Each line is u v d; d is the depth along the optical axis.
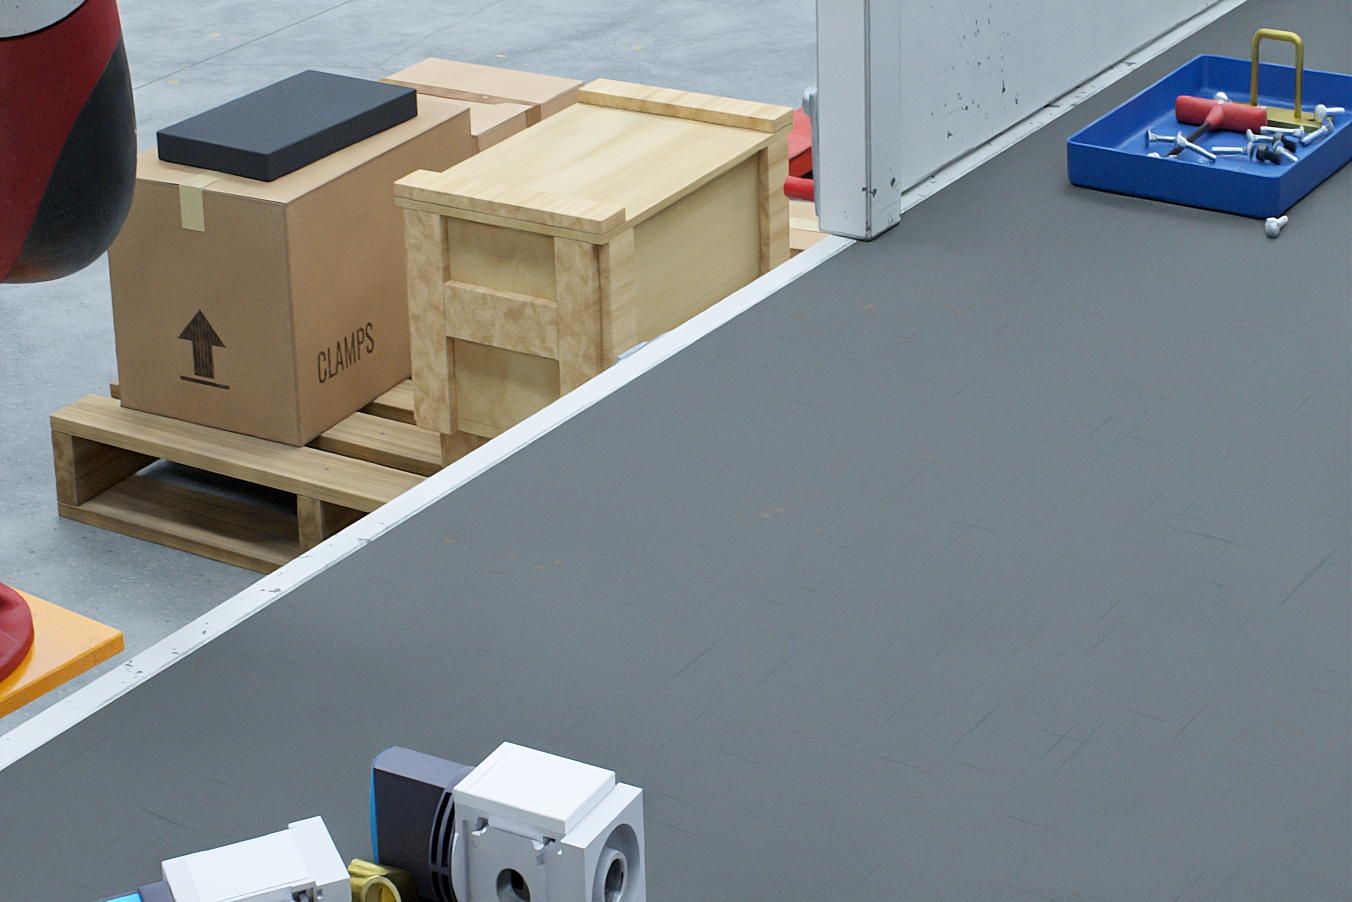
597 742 1.657
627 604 1.821
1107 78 2.885
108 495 4.749
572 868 1.419
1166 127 2.710
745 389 2.149
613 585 1.847
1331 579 1.822
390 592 1.848
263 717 1.698
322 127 4.622
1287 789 1.583
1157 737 1.642
